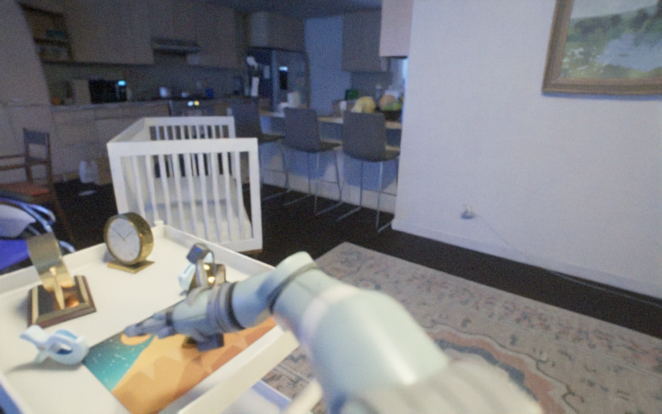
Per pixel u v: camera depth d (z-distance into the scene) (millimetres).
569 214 2358
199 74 6246
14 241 1645
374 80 6730
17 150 3914
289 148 4091
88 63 4804
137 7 4874
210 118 3216
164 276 785
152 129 5147
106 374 513
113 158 1853
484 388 161
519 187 2496
